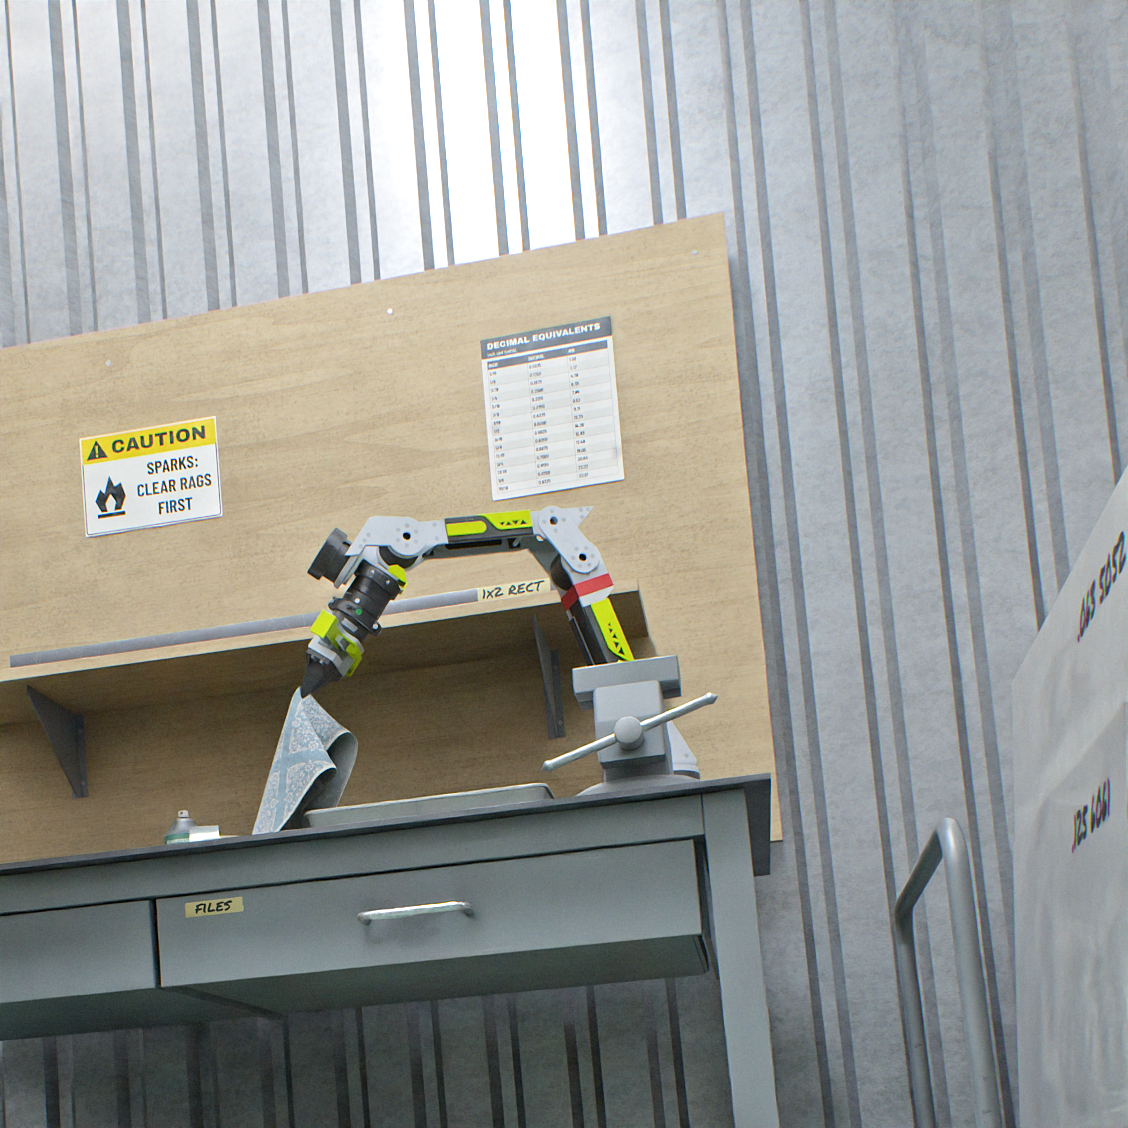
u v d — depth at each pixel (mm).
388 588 2334
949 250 2858
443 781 2878
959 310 2844
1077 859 2053
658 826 2079
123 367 3088
